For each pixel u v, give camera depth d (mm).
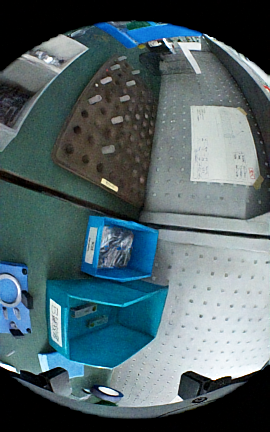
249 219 324
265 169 333
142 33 231
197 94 475
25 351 173
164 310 415
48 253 256
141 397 333
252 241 327
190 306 384
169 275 431
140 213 494
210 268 381
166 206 472
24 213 214
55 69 124
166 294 384
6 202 185
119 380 410
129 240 432
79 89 252
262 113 238
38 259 239
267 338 213
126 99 330
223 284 355
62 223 279
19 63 65
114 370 434
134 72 352
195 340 347
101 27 167
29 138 198
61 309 223
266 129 258
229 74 397
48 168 242
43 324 233
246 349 245
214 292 362
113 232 373
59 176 263
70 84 229
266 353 176
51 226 260
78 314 291
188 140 470
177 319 391
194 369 308
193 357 329
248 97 313
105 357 245
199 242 398
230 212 380
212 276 374
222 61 377
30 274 224
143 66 442
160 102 552
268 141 274
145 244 437
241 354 246
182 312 390
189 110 483
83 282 302
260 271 307
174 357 358
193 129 465
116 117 318
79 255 317
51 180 251
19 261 207
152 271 457
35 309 224
